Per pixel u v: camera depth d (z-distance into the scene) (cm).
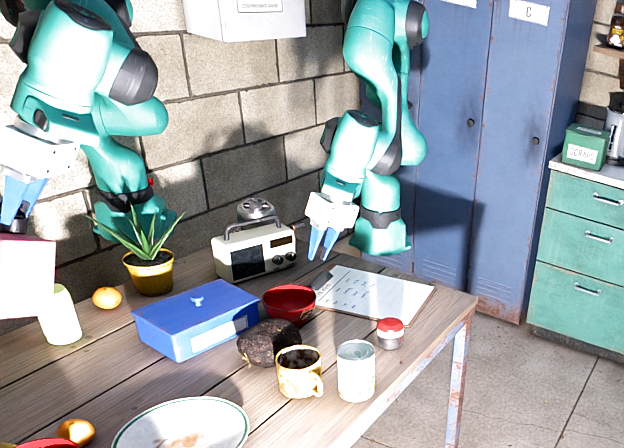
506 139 245.8
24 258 91.6
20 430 100.9
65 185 159.5
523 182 252.7
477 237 272.3
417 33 148.1
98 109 139.5
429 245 282.2
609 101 268.0
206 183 203.9
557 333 282.6
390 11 139.1
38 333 121.4
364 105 257.6
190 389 116.2
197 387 117.0
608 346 270.3
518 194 256.0
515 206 259.1
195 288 132.3
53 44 83.2
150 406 110.6
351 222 135.2
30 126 86.4
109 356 119.7
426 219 275.8
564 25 218.9
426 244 282.4
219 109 199.7
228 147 208.2
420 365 142.0
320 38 235.6
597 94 268.1
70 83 86.1
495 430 225.6
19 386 108.9
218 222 214.2
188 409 110.3
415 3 146.7
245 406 115.2
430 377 244.9
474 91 240.2
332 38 242.2
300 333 137.7
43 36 82.9
